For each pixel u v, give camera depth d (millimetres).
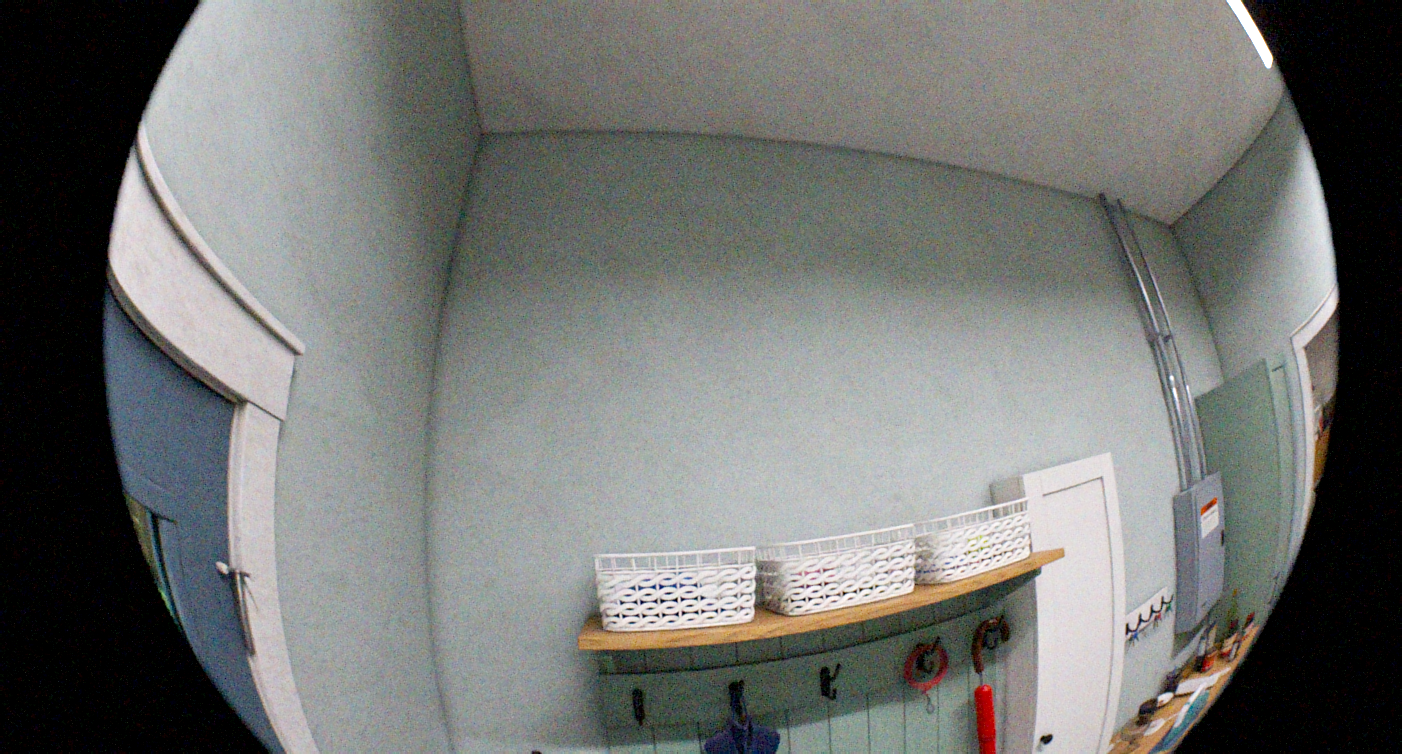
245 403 351
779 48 1172
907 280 1362
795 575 780
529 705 780
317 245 524
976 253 1464
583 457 1024
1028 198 1652
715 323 1203
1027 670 868
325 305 556
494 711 755
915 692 896
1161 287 1682
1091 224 1701
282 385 423
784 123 1430
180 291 232
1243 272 1436
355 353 652
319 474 511
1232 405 1228
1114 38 994
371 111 627
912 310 1323
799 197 1411
